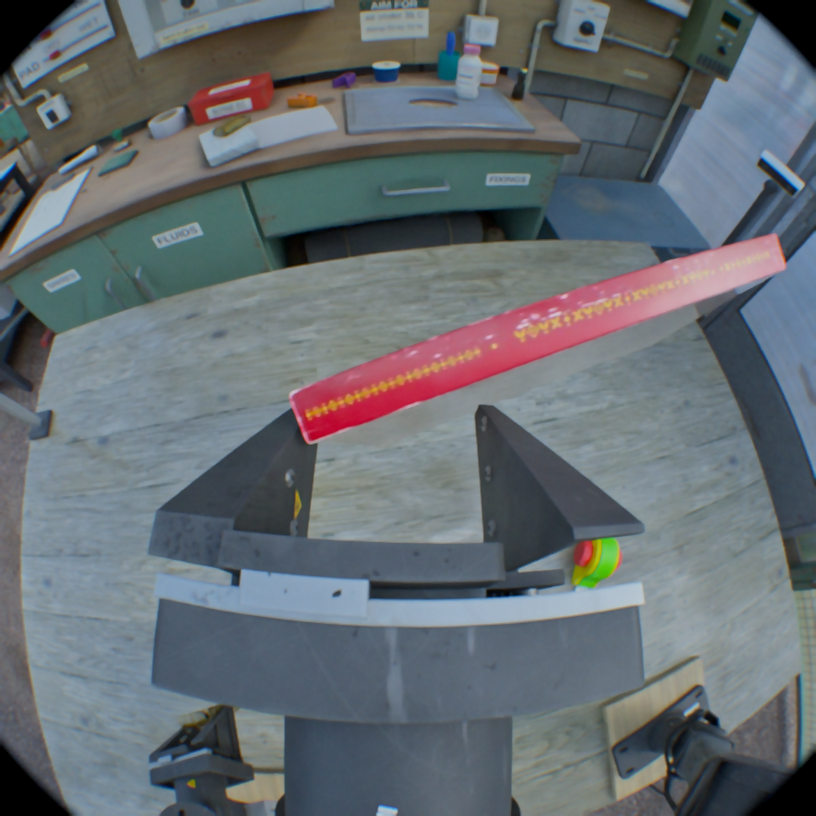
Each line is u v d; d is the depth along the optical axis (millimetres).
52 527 479
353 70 915
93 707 358
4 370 1192
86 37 432
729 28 541
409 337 643
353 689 53
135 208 631
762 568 474
